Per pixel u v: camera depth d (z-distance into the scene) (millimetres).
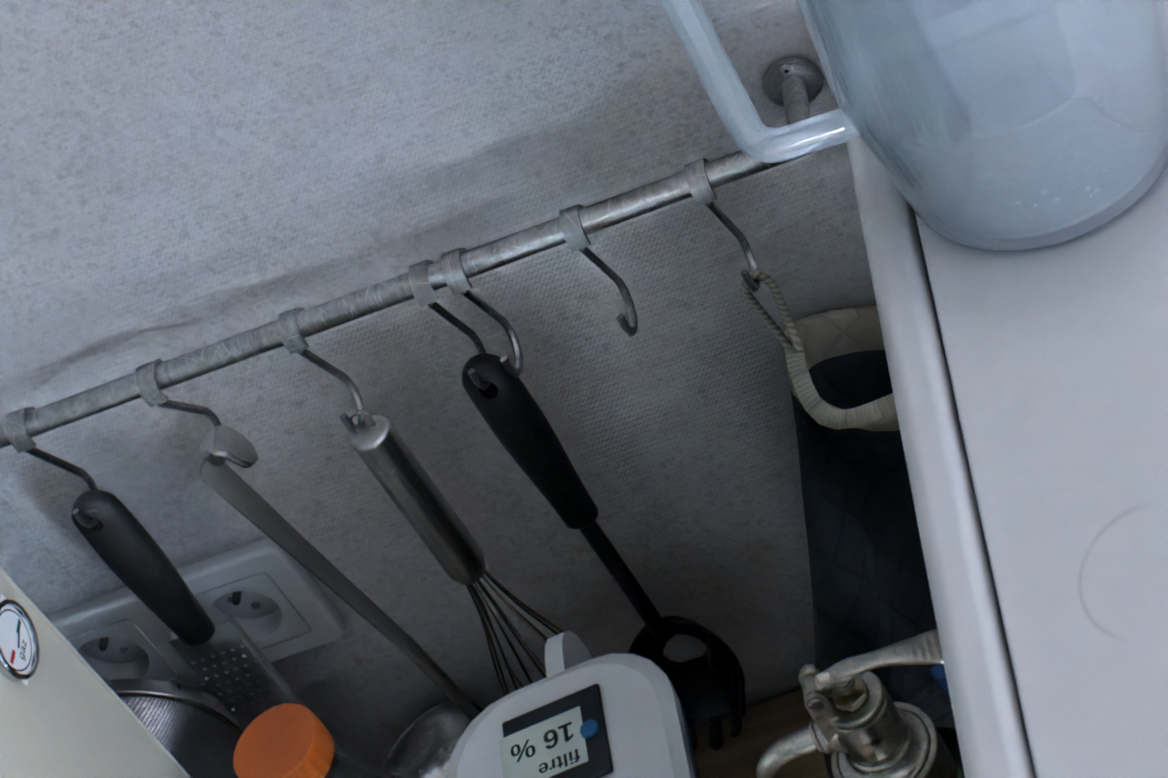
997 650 726
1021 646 723
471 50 1050
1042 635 723
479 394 1104
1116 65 900
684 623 1247
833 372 1158
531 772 1032
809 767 1288
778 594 1283
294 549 1174
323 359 1157
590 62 1058
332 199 1096
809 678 951
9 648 1057
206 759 1239
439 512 1153
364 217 1104
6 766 1046
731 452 1214
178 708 1309
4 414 1166
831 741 961
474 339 1107
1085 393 787
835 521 1159
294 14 1032
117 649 1285
